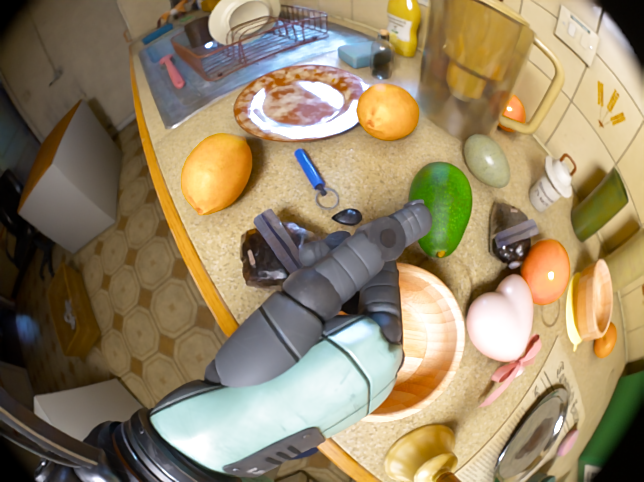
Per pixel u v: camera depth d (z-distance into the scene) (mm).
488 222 259
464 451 152
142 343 1079
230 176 242
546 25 98
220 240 274
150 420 60
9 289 1012
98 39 851
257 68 420
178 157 331
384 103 247
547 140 290
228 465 53
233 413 62
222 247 270
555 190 204
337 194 279
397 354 80
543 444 101
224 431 58
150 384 983
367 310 93
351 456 174
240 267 260
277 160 310
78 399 478
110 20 778
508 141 312
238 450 56
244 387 69
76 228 1184
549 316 199
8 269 962
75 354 894
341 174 295
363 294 102
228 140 245
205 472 50
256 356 73
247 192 295
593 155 176
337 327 84
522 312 167
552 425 114
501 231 213
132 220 1390
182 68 479
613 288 132
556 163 191
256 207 286
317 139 295
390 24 366
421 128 321
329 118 324
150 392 963
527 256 201
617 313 138
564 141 243
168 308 1156
